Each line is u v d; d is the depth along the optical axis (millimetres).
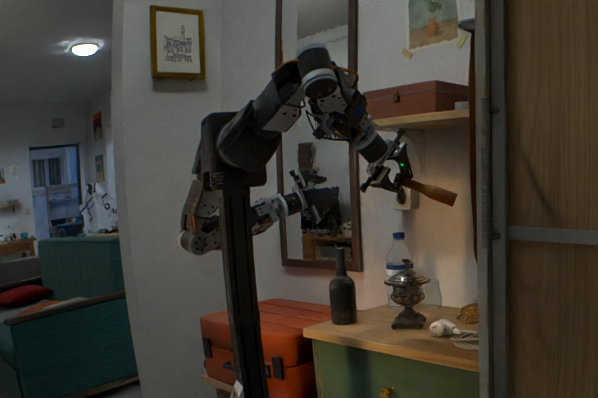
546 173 819
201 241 1256
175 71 1871
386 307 1731
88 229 6323
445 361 1271
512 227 868
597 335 842
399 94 1414
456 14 1466
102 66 5219
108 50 4671
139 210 1913
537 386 919
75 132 6875
